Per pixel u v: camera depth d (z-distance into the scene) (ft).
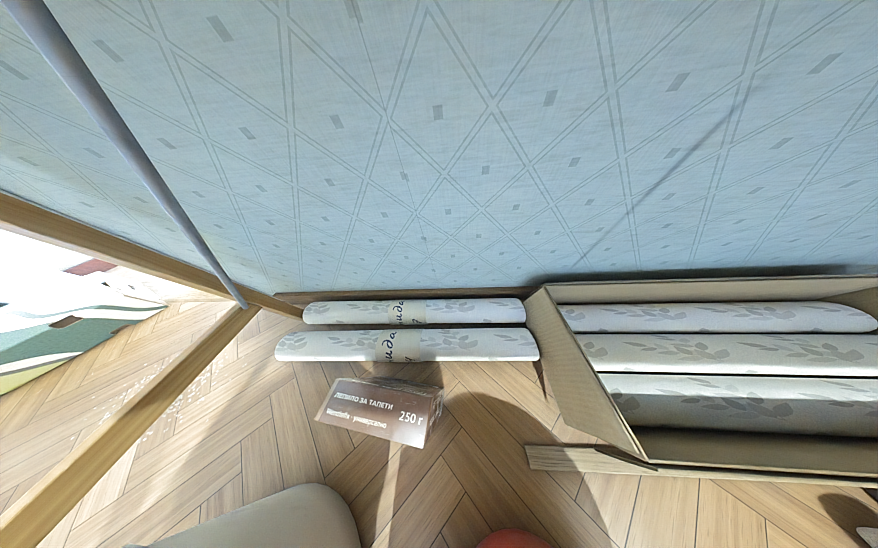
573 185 0.626
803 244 0.877
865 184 0.602
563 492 0.738
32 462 0.977
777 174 0.578
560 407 0.839
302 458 0.889
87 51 0.378
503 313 1.211
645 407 0.768
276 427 0.993
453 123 0.476
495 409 0.963
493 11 0.327
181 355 0.802
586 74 0.393
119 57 0.385
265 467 0.877
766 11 0.322
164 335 1.560
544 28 0.342
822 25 0.333
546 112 0.452
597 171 0.581
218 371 1.268
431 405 0.647
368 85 0.415
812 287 0.983
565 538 0.660
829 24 0.332
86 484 0.571
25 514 0.491
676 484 0.727
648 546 0.634
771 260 1.002
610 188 0.633
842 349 0.858
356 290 1.499
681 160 0.546
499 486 0.766
